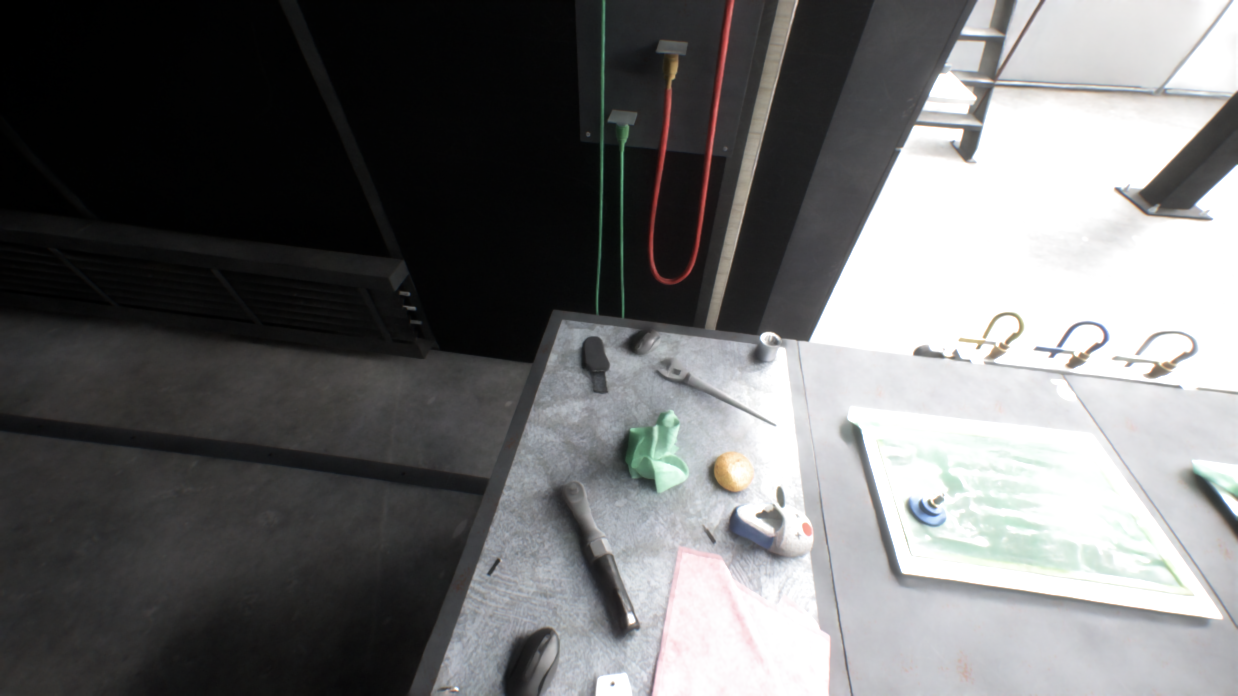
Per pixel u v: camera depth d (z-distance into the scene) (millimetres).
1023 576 746
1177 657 702
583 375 1005
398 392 1726
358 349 1772
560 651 660
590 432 908
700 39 967
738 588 725
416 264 1545
